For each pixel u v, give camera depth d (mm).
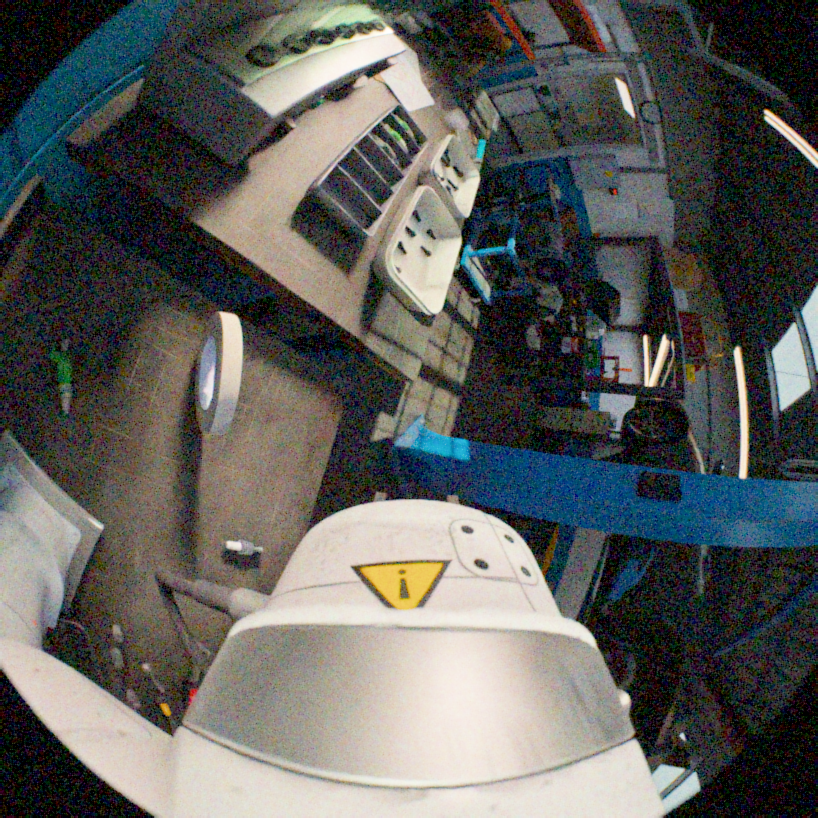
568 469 1425
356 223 365
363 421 1704
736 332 3136
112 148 100
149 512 245
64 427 156
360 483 1722
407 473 1989
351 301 421
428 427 2243
